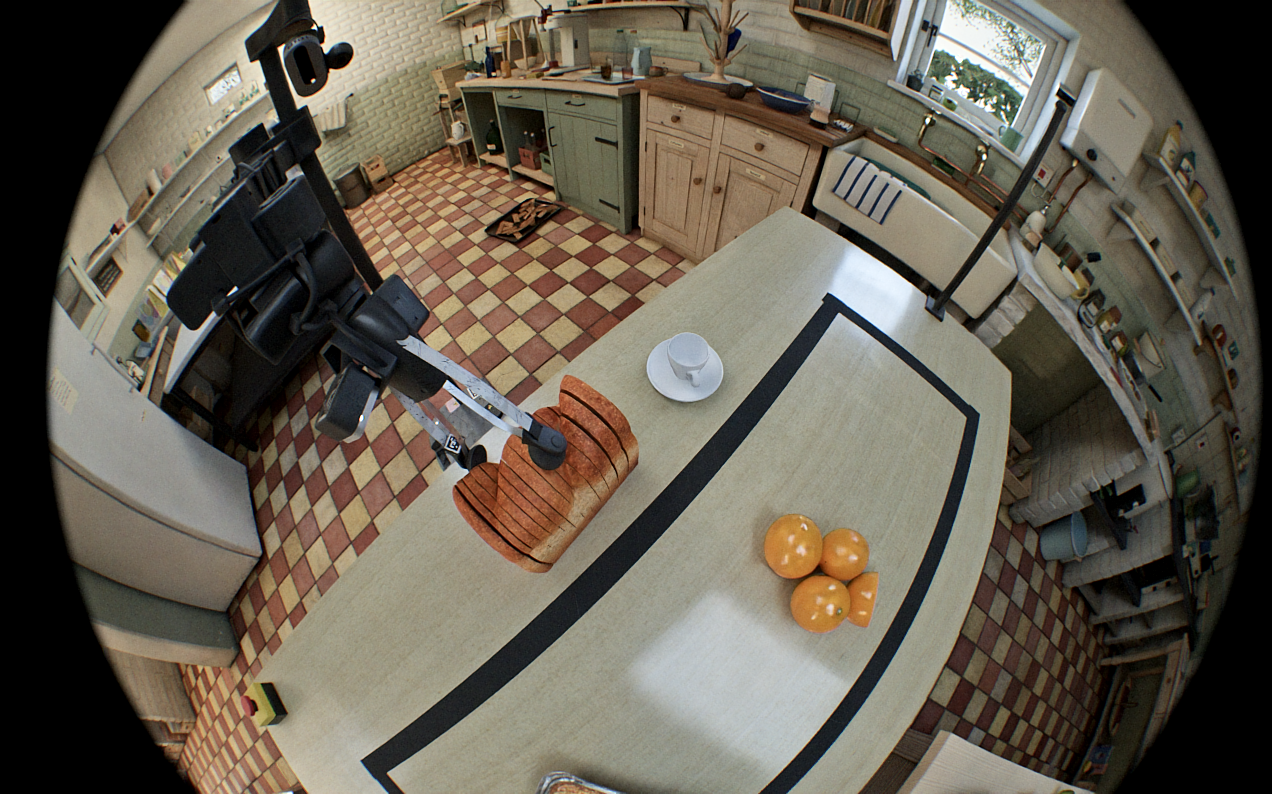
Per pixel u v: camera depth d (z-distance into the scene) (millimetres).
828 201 1009
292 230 115
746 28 1015
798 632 358
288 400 1251
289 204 105
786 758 261
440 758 229
